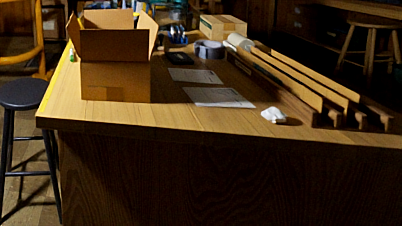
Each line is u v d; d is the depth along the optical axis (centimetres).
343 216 58.9
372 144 51.7
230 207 64.8
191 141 59.9
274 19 378.1
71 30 79.1
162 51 110.8
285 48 342.1
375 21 238.9
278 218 62.4
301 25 328.7
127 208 71.7
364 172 56.7
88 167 72.8
